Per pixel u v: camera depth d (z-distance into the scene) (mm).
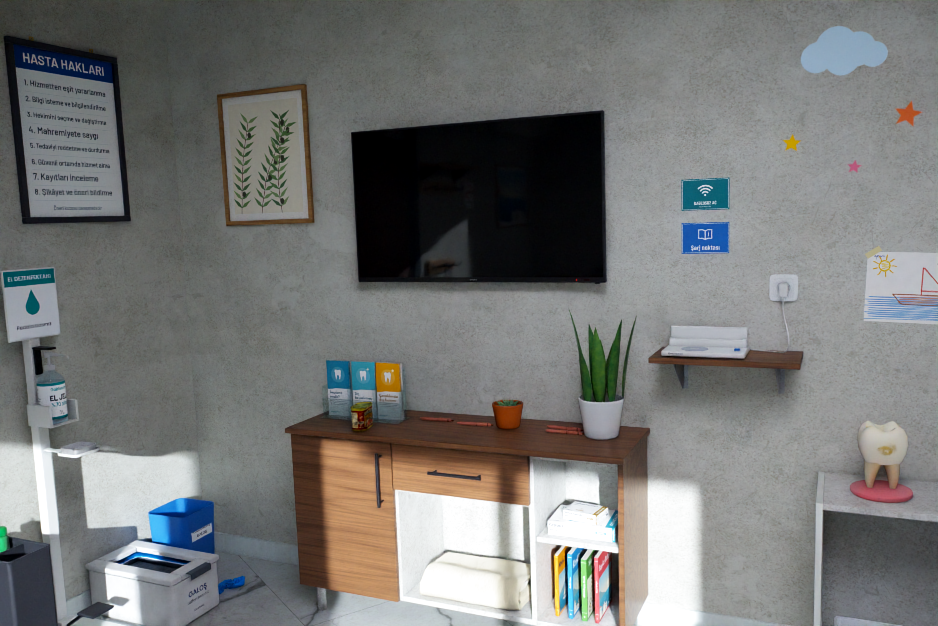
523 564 2913
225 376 3518
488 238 2866
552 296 2861
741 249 2582
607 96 2695
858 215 2434
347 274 3198
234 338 3471
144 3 3308
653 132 2648
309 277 3274
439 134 2892
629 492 2545
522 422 2892
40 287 2795
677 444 2745
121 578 2992
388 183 3001
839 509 2263
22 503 2853
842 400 2516
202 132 3403
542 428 2801
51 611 2644
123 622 3018
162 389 3436
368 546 2863
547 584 2737
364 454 2820
